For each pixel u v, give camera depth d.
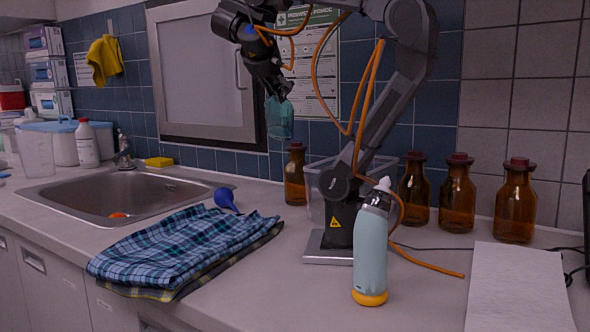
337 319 0.538
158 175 1.399
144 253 0.703
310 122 1.114
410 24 0.567
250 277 0.659
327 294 0.600
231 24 0.736
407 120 0.943
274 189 1.170
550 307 0.511
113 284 0.666
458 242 0.766
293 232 0.843
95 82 1.618
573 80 0.739
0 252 1.185
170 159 1.507
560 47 0.739
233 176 1.342
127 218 0.959
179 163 1.519
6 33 2.258
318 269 0.678
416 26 0.564
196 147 1.438
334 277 0.650
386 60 0.945
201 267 0.644
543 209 0.810
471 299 0.537
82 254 0.783
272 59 0.768
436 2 0.852
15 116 1.946
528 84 0.782
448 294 0.589
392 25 0.580
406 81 0.603
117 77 1.654
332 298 0.589
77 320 0.924
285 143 1.183
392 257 0.713
